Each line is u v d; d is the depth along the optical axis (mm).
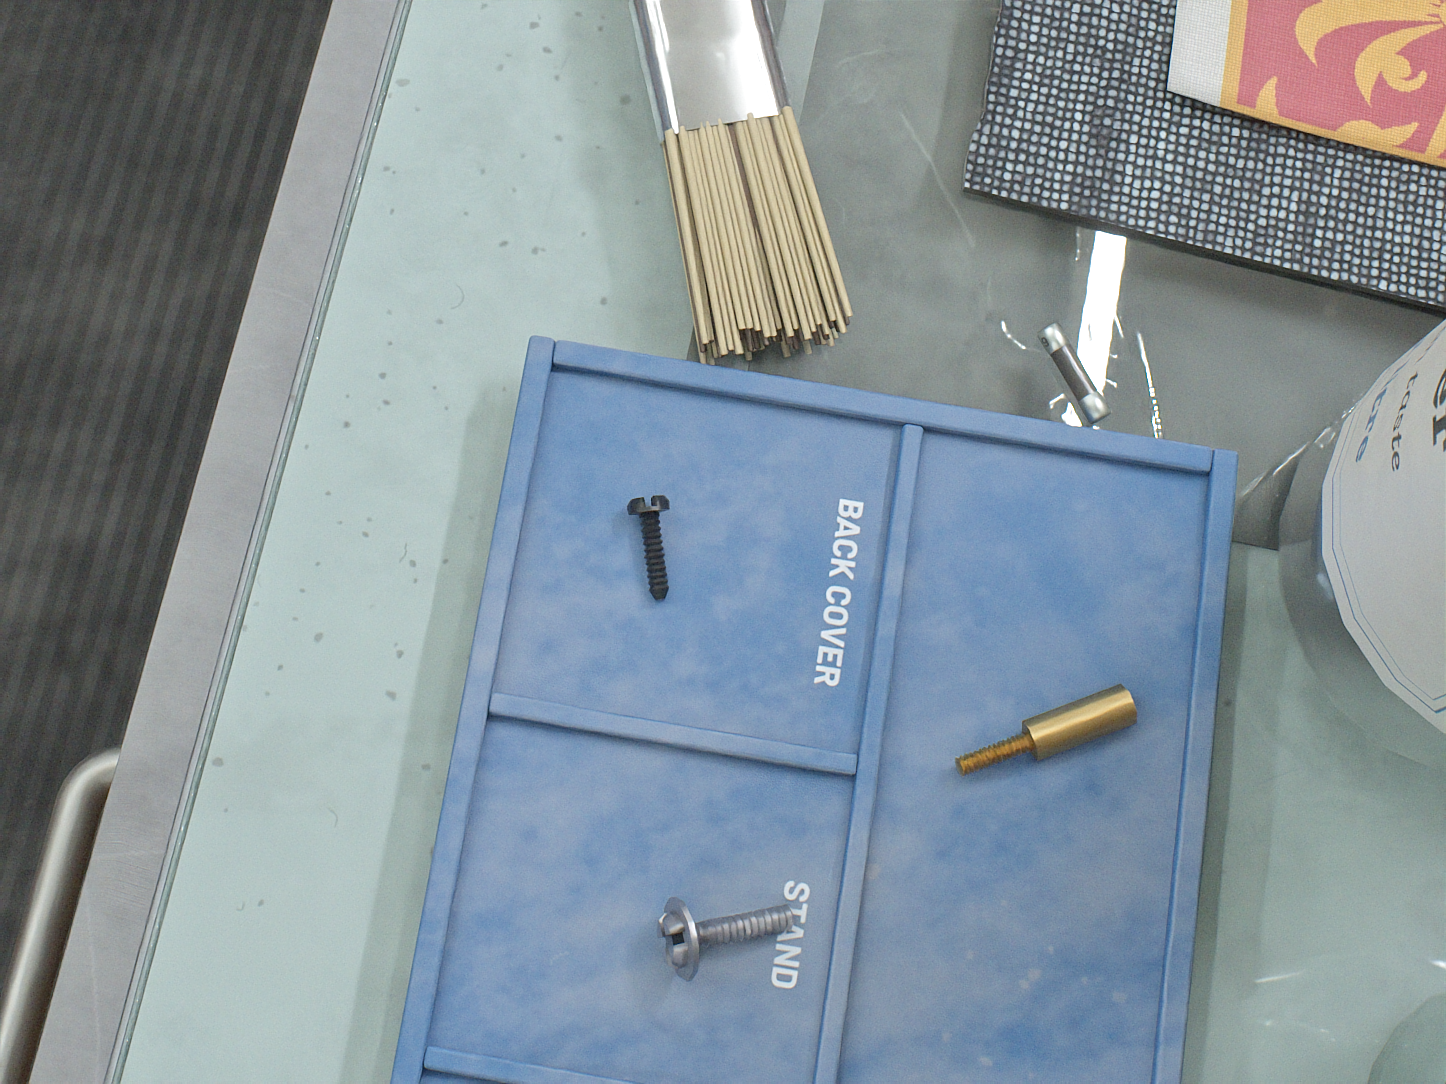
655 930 448
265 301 503
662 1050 440
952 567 476
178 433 1287
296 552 486
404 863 465
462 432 496
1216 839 471
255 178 1341
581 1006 443
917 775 461
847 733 463
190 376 1298
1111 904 453
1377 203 506
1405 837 472
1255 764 477
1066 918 452
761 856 454
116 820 464
